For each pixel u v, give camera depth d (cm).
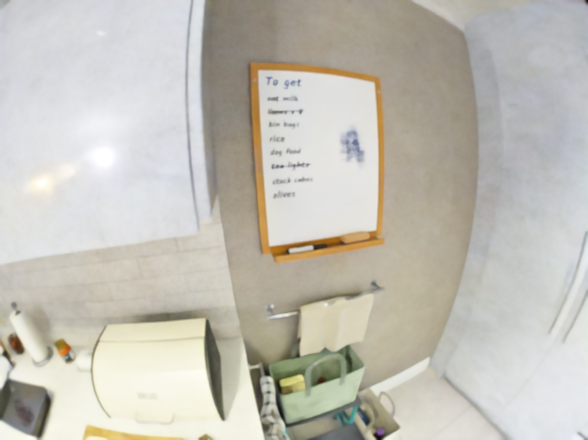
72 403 35.5
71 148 22.5
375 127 71.1
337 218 76.9
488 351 87.8
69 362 50.4
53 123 19.8
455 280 114.0
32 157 19.7
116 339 50.0
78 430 27.5
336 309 79.7
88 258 56.4
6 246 20.3
